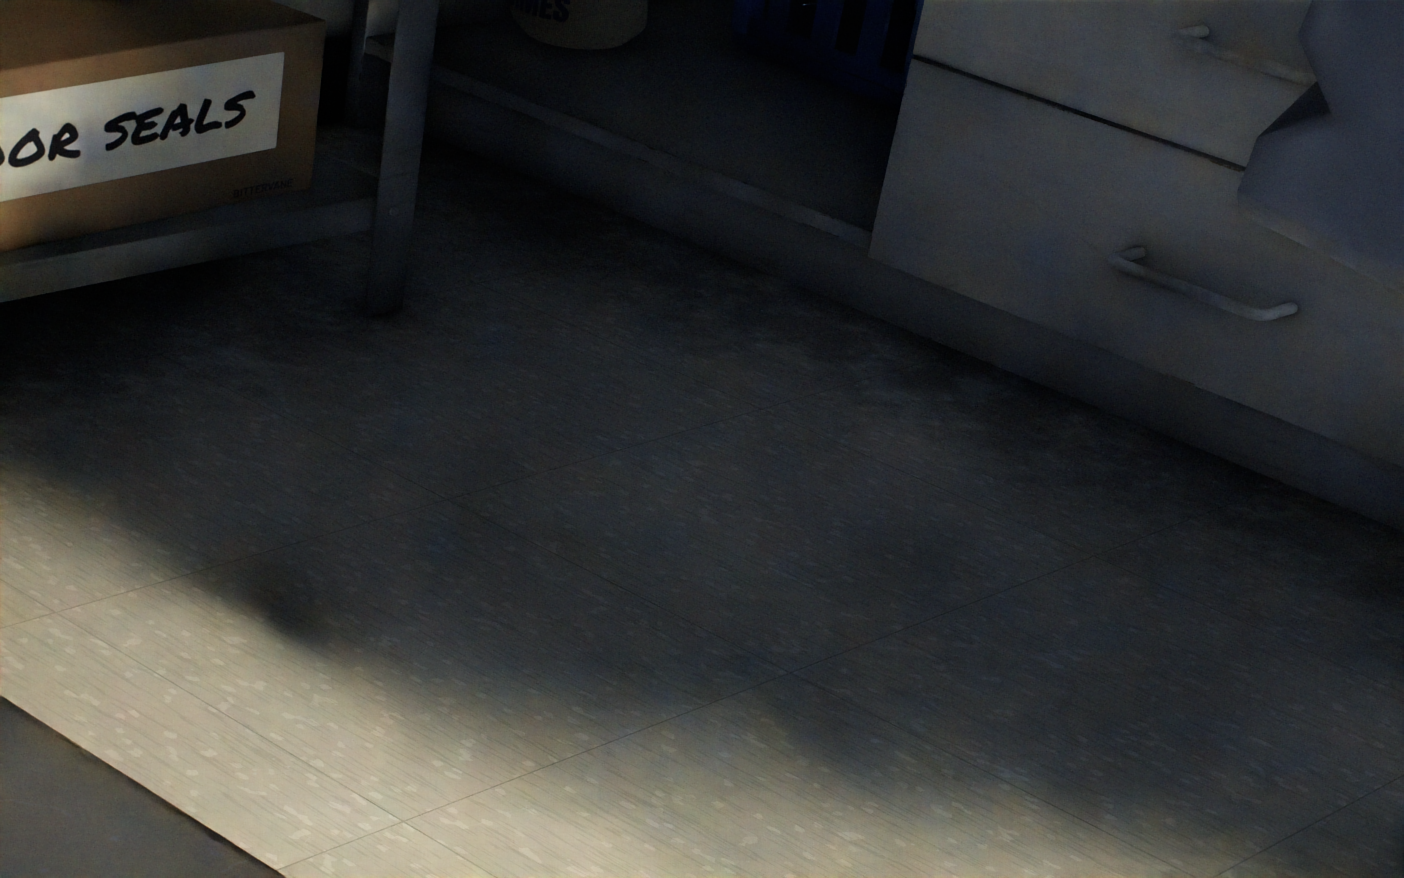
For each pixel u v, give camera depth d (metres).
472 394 2.080
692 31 2.702
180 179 2.025
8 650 1.653
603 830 1.553
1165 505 2.052
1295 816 1.662
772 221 2.368
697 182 2.341
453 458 1.973
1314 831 1.649
